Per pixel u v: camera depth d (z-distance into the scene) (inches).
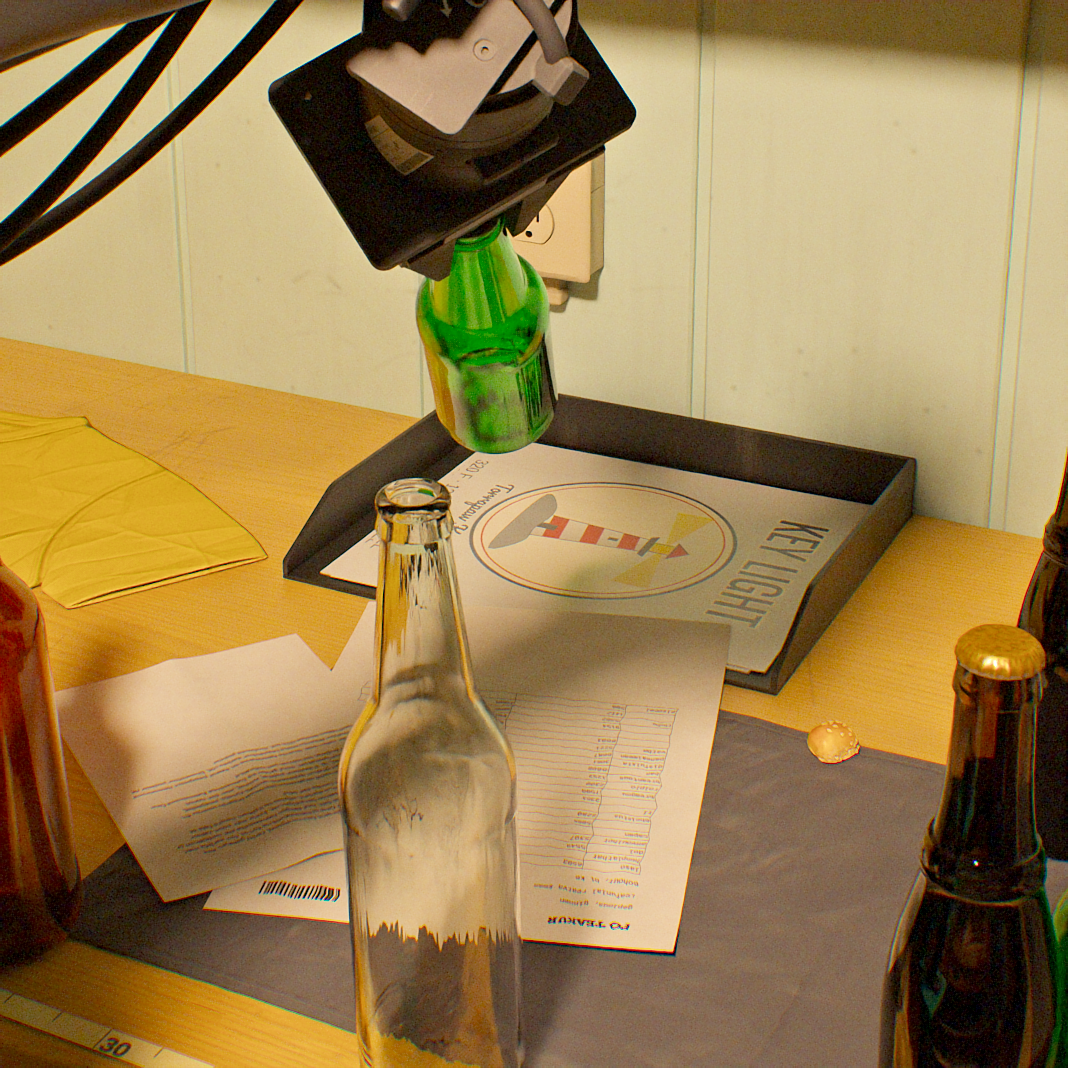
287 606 47.29
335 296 58.11
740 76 50.60
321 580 48.25
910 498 51.27
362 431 56.95
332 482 49.99
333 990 34.35
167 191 59.70
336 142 26.65
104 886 37.12
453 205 26.61
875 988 34.34
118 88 59.39
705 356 53.43
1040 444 49.92
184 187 59.72
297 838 38.24
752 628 45.80
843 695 43.43
